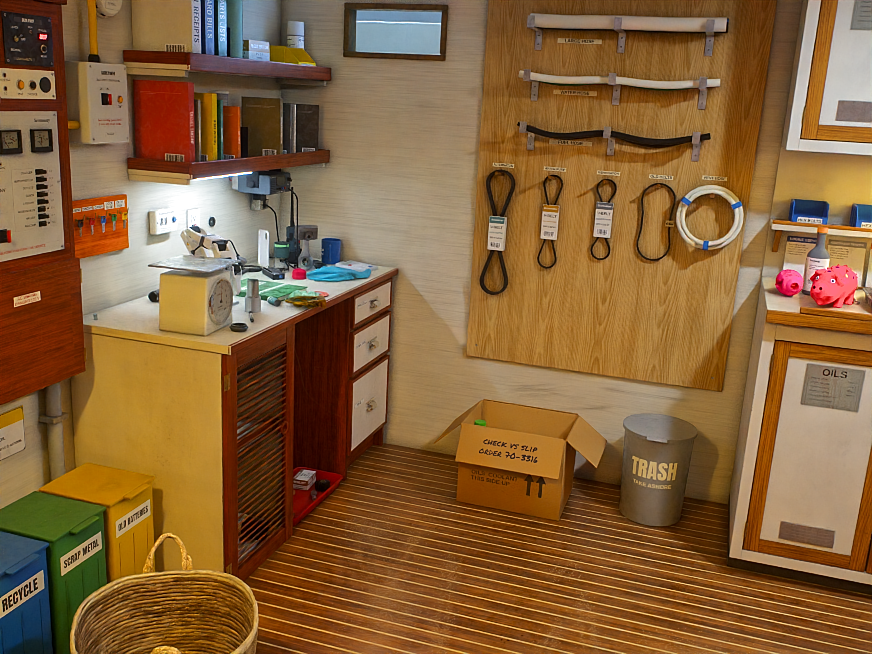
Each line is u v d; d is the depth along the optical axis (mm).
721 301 3197
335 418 3352
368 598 2622
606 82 3034
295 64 3179
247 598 2061
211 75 3092
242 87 3296
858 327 2542
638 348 3334
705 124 3078
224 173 2821
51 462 2524
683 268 3214
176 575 2124
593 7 3108
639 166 3181
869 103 2636
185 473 2537
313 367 3331
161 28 2626
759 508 2786
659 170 3162
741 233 3122
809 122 2697
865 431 2635
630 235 3247
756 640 2514
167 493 2575
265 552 2786
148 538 2500
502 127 3307
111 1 2506
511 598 2661
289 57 3265
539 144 3278
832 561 2751
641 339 3322
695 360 3276
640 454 3119
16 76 2118
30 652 2095
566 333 3410
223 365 2413
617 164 3204
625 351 3352
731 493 3226
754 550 2822
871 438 2635
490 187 3366
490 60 3265
